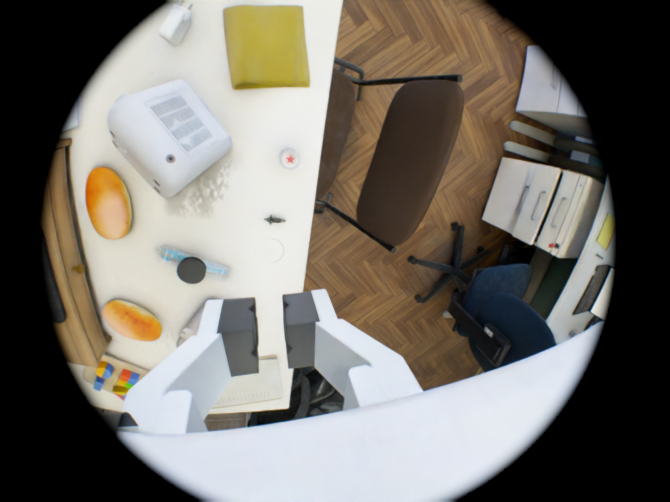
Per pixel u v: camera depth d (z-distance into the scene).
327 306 0.074
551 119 1.267
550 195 1.135
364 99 1.184
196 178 0.500
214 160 0.448
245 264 0.604
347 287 1.630
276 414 1.192
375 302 1.742
